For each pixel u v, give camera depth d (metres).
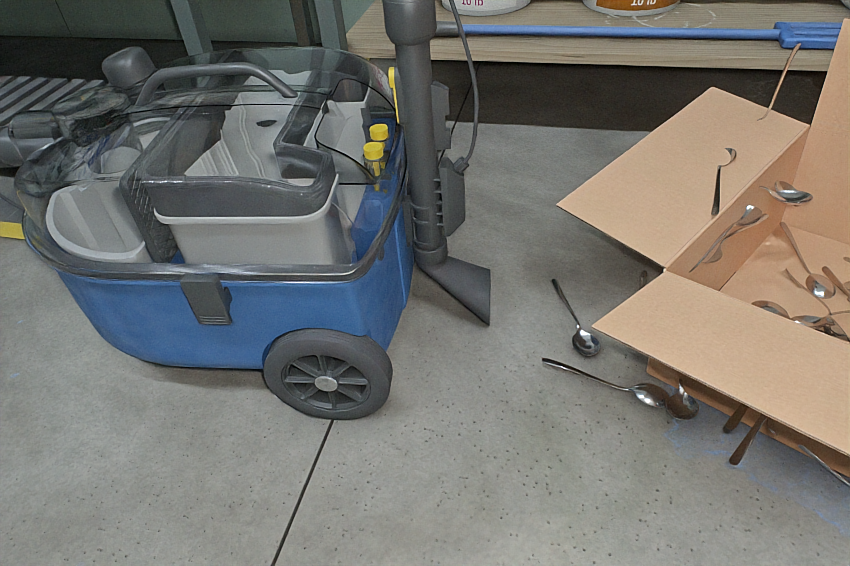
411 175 0.782
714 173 0.870
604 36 1.187
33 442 0.847
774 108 1.385
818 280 0.932
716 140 0.927
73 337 0.996
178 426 0.849
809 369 0.584
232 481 0.780
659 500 0.720
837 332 0.833
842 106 0.915
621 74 1.571
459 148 1.354
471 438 0.801
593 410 0.820
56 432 0.857
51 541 0.737
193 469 0.797
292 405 0.818
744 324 0.646
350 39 1.286
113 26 2.016
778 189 0.949
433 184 0.787
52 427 0.864
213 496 0.766
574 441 0.787
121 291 0.727
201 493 0.770
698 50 1.121
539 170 1.265
